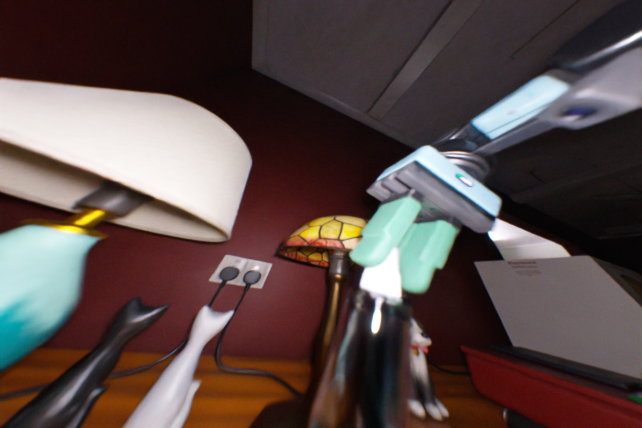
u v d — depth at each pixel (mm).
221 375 209
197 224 258
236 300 321
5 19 295
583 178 1174
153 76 560
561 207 1892
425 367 231
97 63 425
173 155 118
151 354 228
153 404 124
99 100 106
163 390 131
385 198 143
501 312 519
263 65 1070
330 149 830
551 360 276
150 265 302
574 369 244
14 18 302
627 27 89
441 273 603
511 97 132
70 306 115
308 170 657
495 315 583
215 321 171
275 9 844
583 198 1709
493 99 1049
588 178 1154
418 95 1094
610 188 1539
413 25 820
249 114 730
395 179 130
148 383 175
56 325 108
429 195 113
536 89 120
